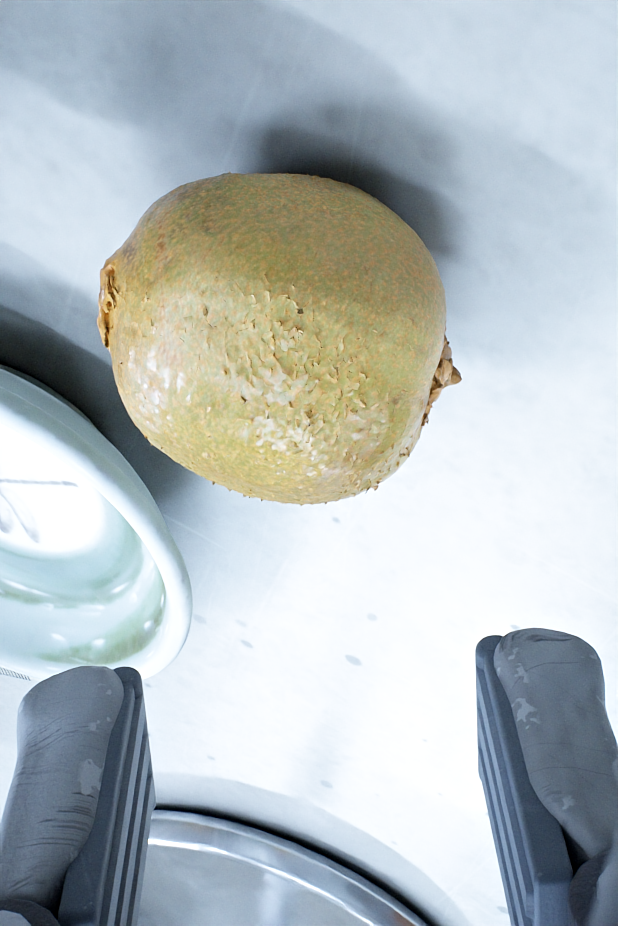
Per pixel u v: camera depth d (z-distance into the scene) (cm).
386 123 24.9
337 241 23.8
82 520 34.7
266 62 24.8
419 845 42.8
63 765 15.9
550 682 16.4
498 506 31.0
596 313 26.4
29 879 14.6
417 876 44.2
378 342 23.7
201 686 40.4
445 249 26.5
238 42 24.7
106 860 14.9
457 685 36.3
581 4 22.2
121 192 28.1
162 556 31.6
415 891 45.0
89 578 36.1
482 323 27.4
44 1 25.5
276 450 24.3
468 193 25.4
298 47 24.4
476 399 28.9
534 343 27.4
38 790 15.7
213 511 34.4
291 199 24.2
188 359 23.8
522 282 26.4
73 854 14.9
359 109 24.9
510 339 27.5
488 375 28.3
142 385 24.4
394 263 24.1
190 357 23.8
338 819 43.3
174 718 42.2
